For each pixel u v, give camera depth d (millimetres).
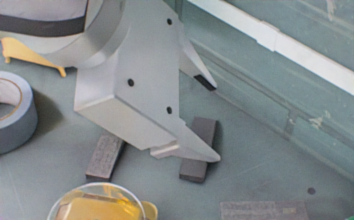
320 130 680
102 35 374
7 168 688
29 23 342
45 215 642
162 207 654
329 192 676
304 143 714
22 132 704
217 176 688
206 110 768
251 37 682
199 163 689
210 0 693
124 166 695
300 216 639
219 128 745
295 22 619
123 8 383
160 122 420
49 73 812
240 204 648
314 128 686
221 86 776
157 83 432
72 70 818
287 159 711
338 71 606
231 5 677
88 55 380
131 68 406
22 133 705
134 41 420
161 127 421
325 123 668
